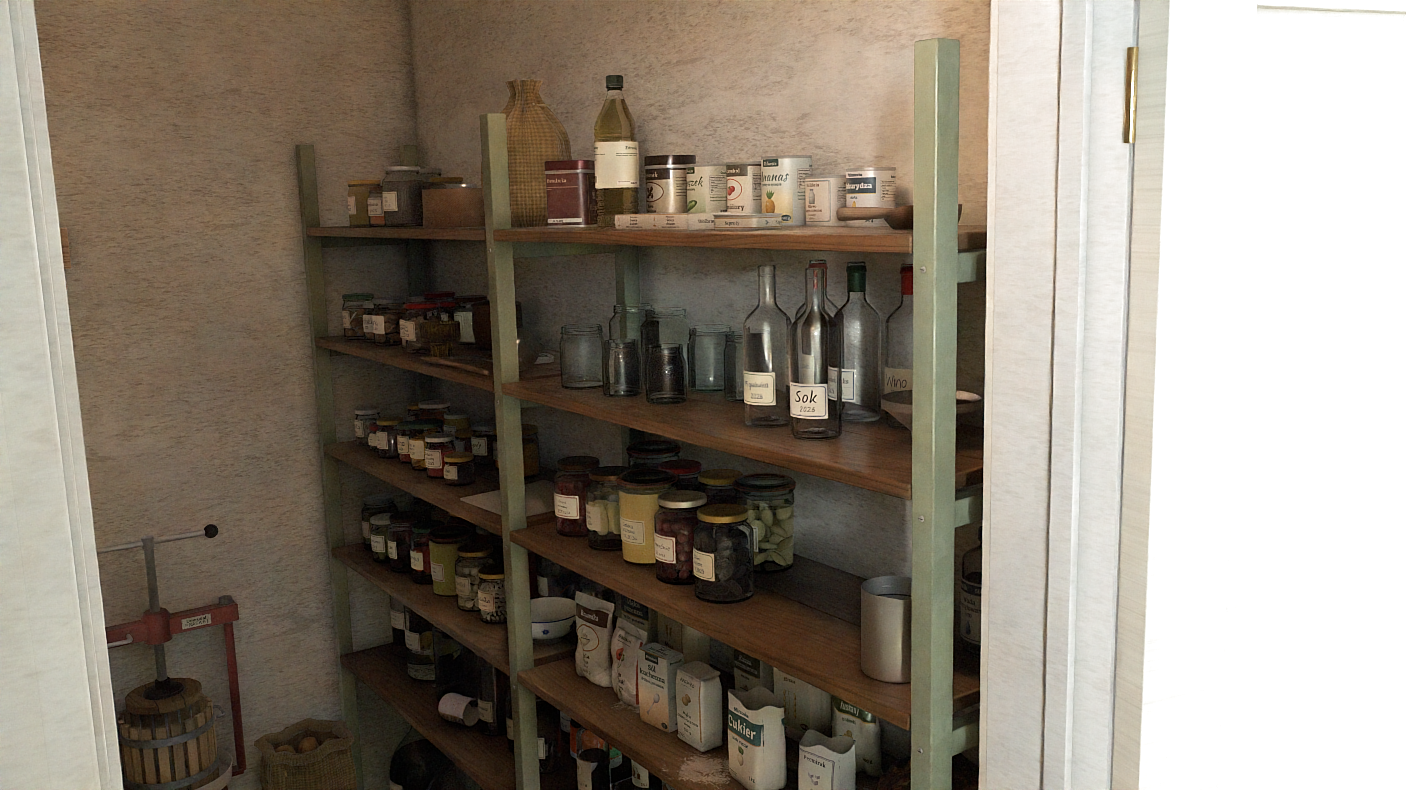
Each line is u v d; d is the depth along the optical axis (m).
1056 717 1.270
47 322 0.606
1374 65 1.188
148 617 2.898
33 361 0.595
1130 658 1.192
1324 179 1.186
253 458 3.197
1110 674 1.222
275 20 3.096
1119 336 1.165
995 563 1.330
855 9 1.889
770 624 1.789
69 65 2.829
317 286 3.187
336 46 3.198
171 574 3.107
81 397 2.930
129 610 3.055
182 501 3.101
